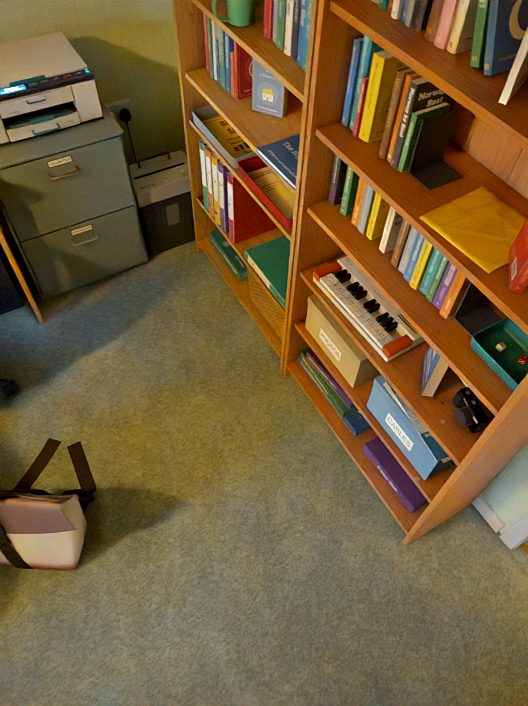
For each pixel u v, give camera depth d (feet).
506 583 5.873
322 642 5.492
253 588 5.771
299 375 7.011
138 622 5.550
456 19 3.162
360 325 5.234
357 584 5.824
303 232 5.313
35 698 5.149
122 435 6.764
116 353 7.482
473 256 3.599
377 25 3.473
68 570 5.805
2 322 7.738
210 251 8.275
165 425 6.862
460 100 3.056
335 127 4.443
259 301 7.400
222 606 5.660
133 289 8.170
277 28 4.752
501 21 2.971
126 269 8.304
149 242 8.346
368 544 6.072
